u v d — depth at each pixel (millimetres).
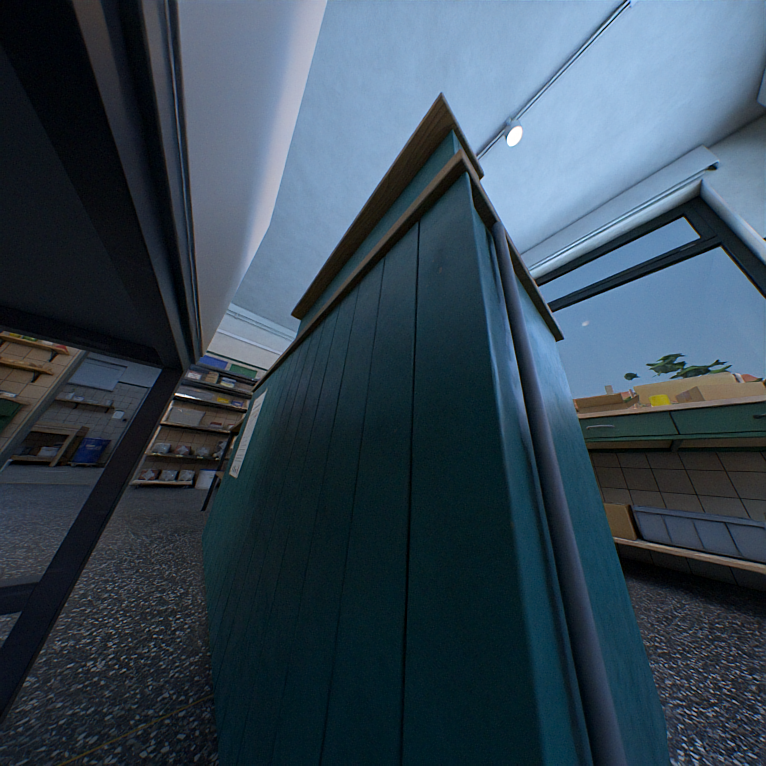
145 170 191
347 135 1939
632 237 2167
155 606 658
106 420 5046
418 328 286
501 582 134
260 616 359
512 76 1590
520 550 135
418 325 288
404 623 174
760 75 1508
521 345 275
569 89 1622
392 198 534
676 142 1825
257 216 618
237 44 218
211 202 299
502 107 1725
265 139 420
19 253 302
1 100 166
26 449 4141
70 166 169
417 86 1663
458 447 186
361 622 203
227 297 652
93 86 131
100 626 568
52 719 369
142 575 814
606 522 459
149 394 520
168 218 240
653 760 260
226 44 201
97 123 146
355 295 525
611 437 1284
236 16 200
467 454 178
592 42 1428
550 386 423
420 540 185
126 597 687
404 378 274
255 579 425
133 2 126
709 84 1557
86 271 323
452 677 137
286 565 348
